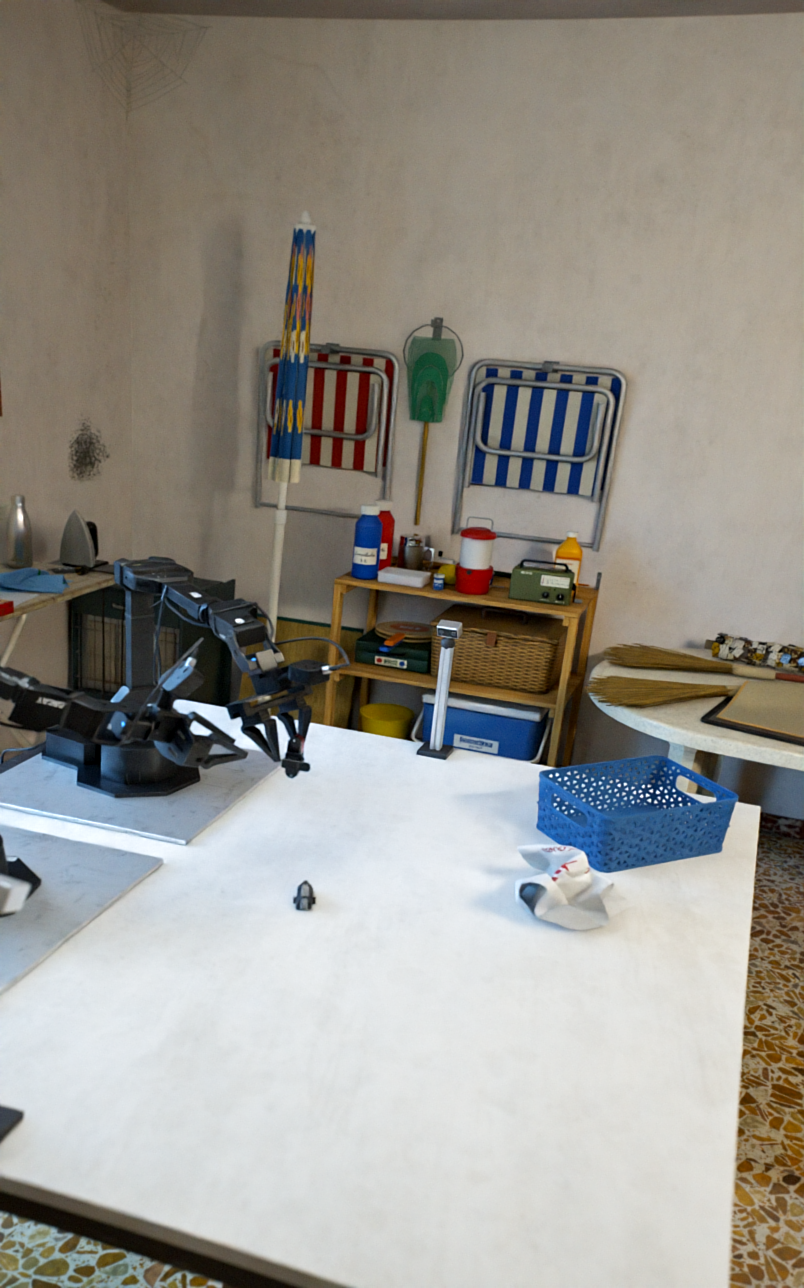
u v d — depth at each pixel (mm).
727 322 3491
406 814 1971
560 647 3676
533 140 3506
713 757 3804
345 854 1811
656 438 3655
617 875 1813
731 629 3771
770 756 2871
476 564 3595
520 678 3691
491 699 3809
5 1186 1145
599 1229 1127
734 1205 2295
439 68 3528
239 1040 1349
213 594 4077
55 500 3860
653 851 1894
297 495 4099
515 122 3507
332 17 3566
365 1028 1386
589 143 3462
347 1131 1221
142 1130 1205
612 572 3832
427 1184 1160
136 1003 1405
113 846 1787
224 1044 1341
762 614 3726
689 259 3471
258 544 4210
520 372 3689
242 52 3692
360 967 1509
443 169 3608
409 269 3731
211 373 4055
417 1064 1330
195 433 4147
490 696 3666
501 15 3394
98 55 3686
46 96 3487
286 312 3528
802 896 3523
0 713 3357
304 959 1518
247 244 3871
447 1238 1101
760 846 3837
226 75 3728
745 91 3308
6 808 1891
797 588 3668
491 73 3489
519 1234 1112
